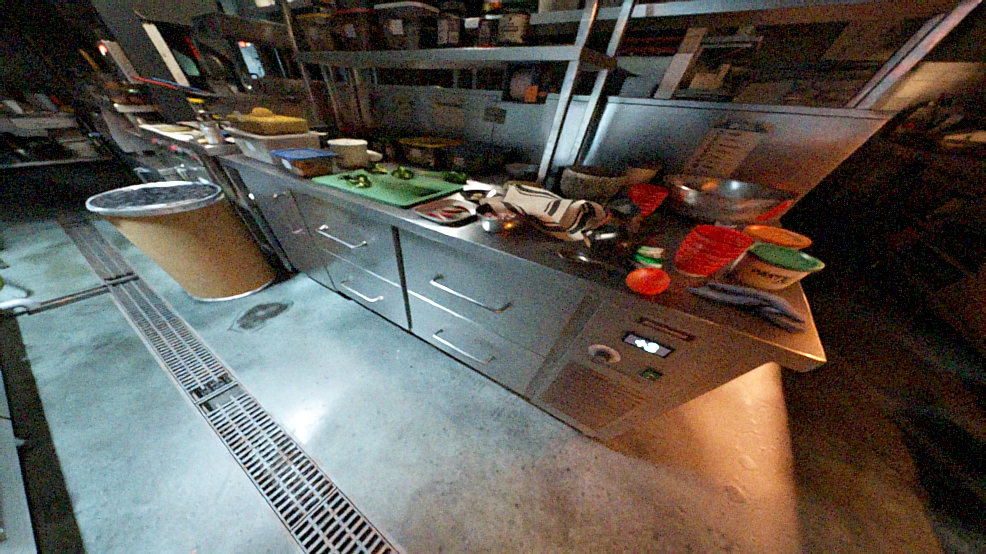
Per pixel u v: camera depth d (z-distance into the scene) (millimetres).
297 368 1143
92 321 1304
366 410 1009
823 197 3326
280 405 1009
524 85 731
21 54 2976
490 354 902
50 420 928
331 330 1330
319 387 1076
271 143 1049
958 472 930
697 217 681
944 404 1150
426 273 814
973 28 2917
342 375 1126
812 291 1828
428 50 788
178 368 1124
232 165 1084
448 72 4093
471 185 934
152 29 1431
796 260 461
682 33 4034
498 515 776
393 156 1227
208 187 1303
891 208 2440
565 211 673
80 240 1928
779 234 555
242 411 986
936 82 3205
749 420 1049
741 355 453
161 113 1570
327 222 980
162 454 860
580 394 766
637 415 701
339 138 1328
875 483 890
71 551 678
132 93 1737
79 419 935
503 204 610
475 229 633
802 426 1039
